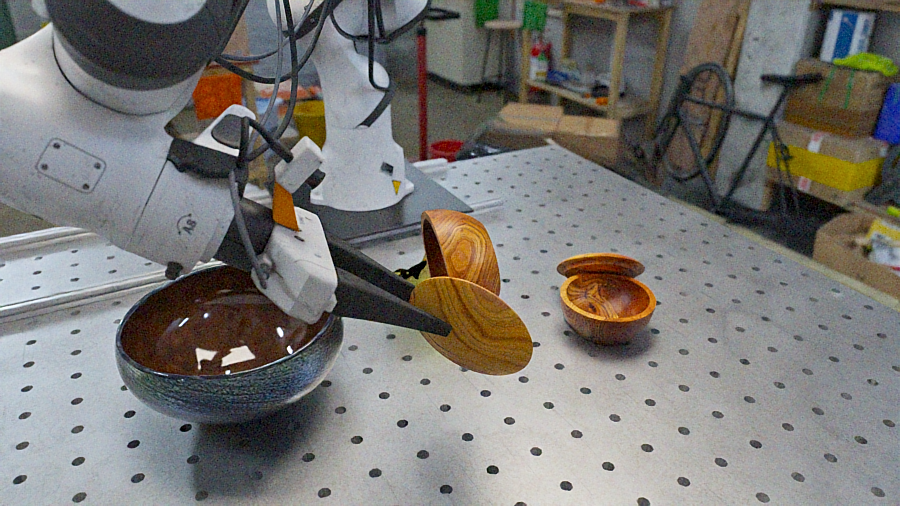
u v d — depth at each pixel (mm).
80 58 362
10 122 381
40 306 848
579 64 4737
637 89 4295
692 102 3353
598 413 690
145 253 439
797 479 619
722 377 744
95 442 646
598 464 626
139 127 438
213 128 465
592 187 1258
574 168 1350
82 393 712
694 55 3690
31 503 577
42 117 390
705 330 828
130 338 666
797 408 697
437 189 1175
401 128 4598
